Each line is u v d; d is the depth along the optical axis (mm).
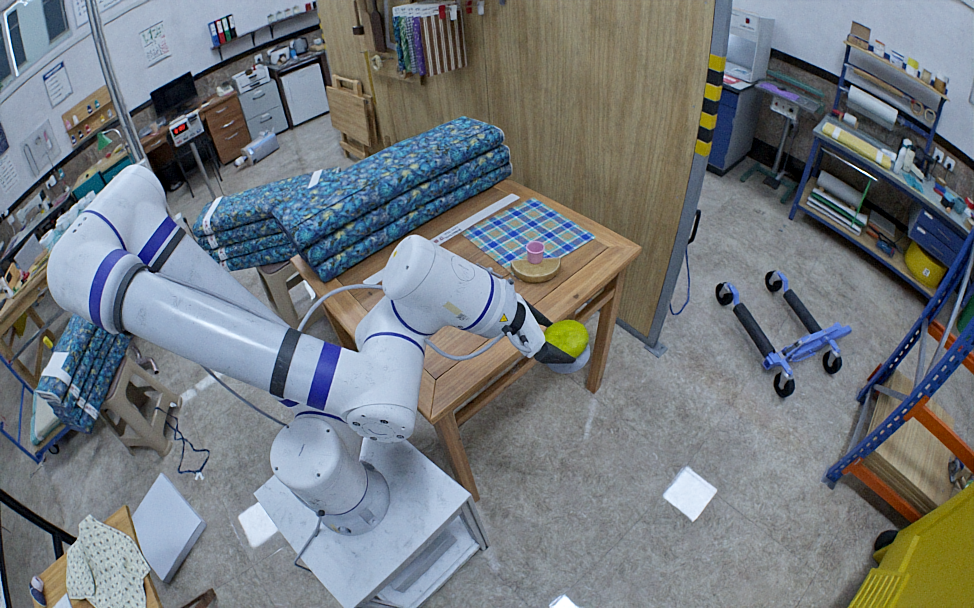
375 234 1272
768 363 1783
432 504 926
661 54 1127
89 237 419
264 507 903
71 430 1621
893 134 2037
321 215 1113
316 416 790
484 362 1009
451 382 975
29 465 1363
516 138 1905
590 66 1365
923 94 1637
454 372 994
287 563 1310
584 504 1481
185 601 1106
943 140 1652
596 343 1599
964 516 568
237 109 3558
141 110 3097
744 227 2581
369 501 859
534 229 1342
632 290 1860
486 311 644
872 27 1700
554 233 1324
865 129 2235
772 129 2961
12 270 1447
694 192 1340
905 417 961
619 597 1213
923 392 874
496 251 1278
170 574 1160
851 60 2024
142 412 1767
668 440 1632
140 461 1556
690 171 1310
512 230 1344
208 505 1447
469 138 1369
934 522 726
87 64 2269
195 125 2469
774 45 2496
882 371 1434
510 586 1278
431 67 1719
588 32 1275
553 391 1839
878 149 2031
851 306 2040
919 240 1802
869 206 2523
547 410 1777
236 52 3595
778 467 1468
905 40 1522
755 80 2552
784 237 2504
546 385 1863
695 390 1783
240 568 1266
